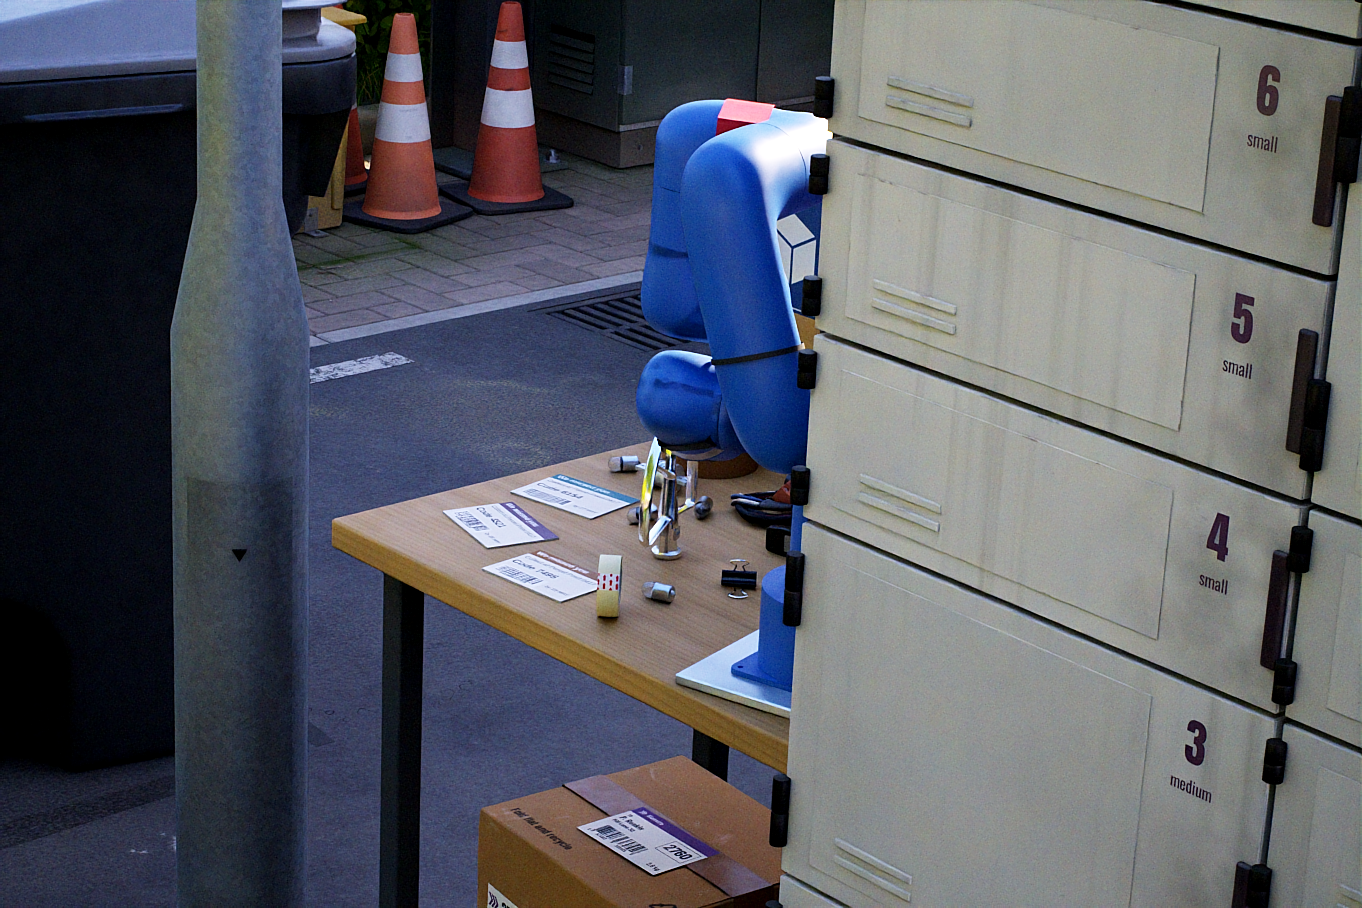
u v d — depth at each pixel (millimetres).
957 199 2062
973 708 2142
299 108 4141
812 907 2318
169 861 4153
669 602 2730
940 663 2159
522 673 4817
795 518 2524
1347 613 1879
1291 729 1931
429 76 7969
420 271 6986
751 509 2935
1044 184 2000
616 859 2986
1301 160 1839
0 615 4345
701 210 2372
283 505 3298
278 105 3194
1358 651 1878
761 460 2412
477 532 2874
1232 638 1951
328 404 6043
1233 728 1965
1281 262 1885
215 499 3274
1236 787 1972
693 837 3035
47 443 4184
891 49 2081
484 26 7876
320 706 4662
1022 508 2069
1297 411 1869
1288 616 1915
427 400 6095
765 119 2442
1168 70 1902
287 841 3438
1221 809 1986
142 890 4070
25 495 4195
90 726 4378
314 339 6451
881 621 2197
